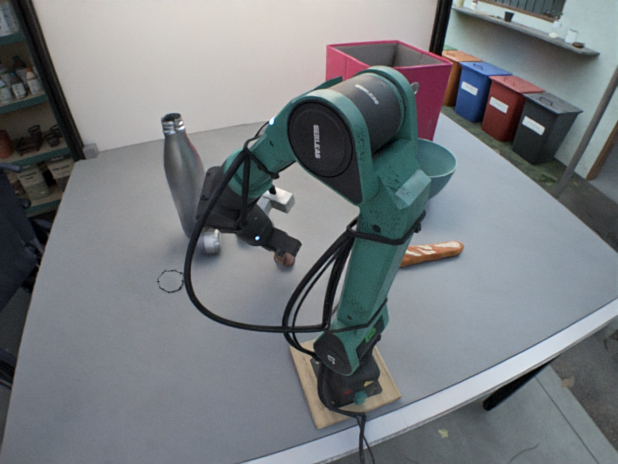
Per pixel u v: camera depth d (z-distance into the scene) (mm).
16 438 413
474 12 2993
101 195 869
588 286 646
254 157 304
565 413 1239
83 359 526
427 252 690
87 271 672
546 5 3957
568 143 2678
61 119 900
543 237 760
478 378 517
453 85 3396
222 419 470
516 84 2729
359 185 221
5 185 1015
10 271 1109
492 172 965
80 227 774
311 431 460
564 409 1252
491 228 781
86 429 440
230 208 405
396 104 236
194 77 1003
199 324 589
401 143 258
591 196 2414
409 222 250
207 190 412
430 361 540
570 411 1242
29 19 692
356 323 359
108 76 906
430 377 519
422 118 949
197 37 924
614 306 608
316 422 459
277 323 594
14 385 475
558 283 655
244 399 494
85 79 885
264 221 513
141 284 651
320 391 440
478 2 3130
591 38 2188
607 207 2313
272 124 266
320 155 226
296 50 1049
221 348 556
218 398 493
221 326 588
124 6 796
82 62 850
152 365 528
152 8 826
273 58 1044
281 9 945
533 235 765
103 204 840
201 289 646
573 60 2397
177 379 513
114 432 442
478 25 3240
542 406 1273
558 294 634
